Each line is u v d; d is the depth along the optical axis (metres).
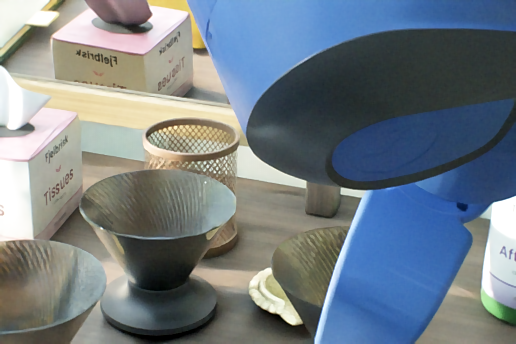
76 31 1.000
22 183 0.863
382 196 0.515
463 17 0.358
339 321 0.506
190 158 0.853
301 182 1.090
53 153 0.901
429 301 0.489
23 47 1.028
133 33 0.981
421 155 0.389
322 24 0.350
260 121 0.369
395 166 0.391
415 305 0.489
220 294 0.844
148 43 0.980
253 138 0.380
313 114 0.358
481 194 0.477
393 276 0.493
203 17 0.397
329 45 0.348
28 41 1.023
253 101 0.368
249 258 0.899
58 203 0.926
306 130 0.363
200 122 0.924
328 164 0.377
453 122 0.374
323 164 0.375
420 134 0.375
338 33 0.348
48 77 1.034
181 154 0.852
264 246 0.919
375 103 0.352
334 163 0.379
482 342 0.792
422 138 0.378
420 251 0.501
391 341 0.500
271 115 0.365
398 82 0.351
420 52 0.351
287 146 0.373
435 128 0.375
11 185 0.866
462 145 0.393
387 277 0.493
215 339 0.786
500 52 0.364
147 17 0.968
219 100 0.984
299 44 0.353
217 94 0.981
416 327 0.490
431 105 0.356
